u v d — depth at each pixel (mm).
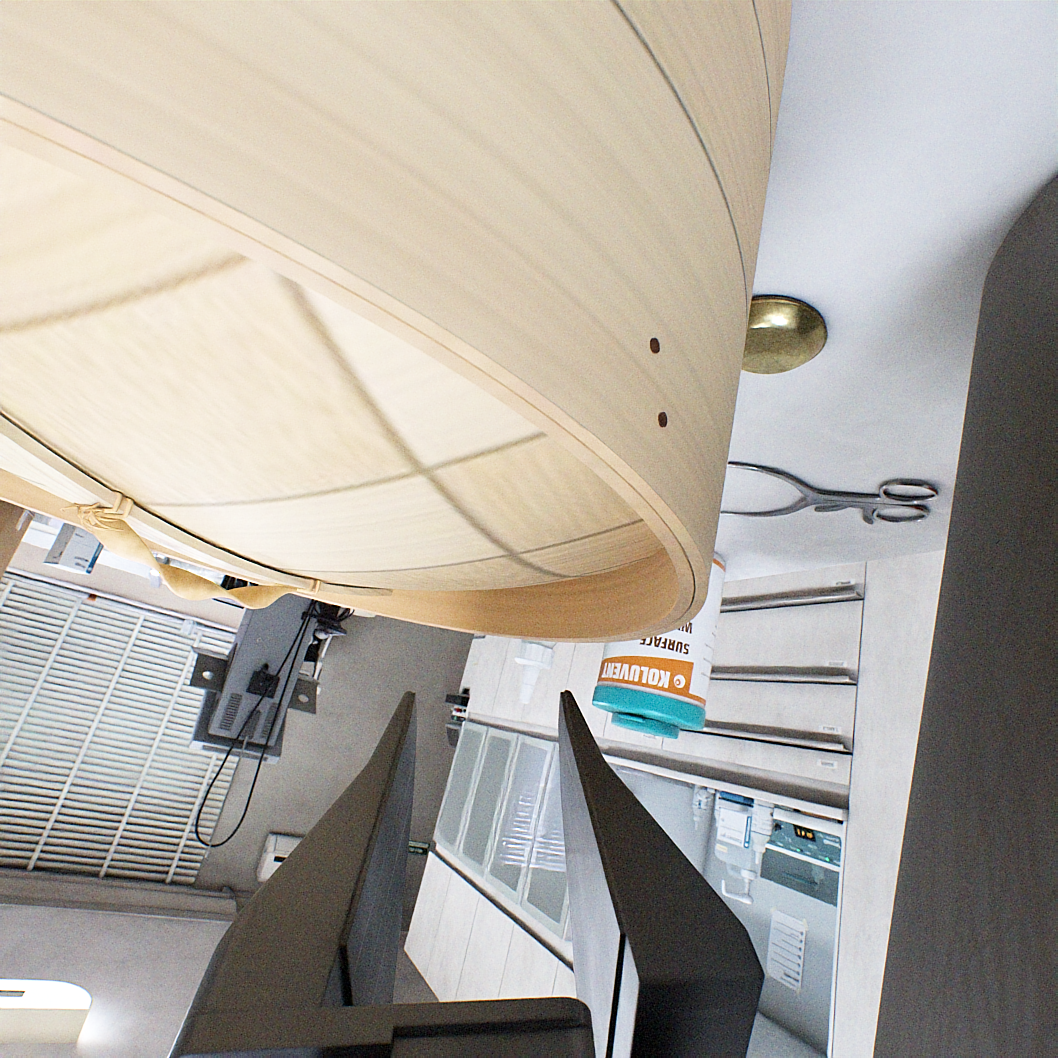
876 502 401
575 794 144
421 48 66
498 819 3025
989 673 155
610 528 148
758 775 1851
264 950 99
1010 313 190
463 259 66
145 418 106
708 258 105
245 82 56
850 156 199
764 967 2251
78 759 3937
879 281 242
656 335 89
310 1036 88
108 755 4015
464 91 69
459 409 102
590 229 79
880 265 235
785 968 2180
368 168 61
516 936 2560
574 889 146
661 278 91
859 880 1462
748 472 412
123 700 4104
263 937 101
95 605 4131
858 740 1585
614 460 82
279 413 102
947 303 244
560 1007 93
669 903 110
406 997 3605
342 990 104
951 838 154
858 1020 1364
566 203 76
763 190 145
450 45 68
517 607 249
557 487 125
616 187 84
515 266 70
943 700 175
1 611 3907
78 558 1570
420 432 106
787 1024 2112
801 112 190
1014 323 186
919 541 448
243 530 143
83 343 93
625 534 154
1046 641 140
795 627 1885
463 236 66
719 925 106
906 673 1537
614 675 535
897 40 167
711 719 2051
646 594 183
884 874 1419
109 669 4097
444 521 133
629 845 121
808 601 1858
